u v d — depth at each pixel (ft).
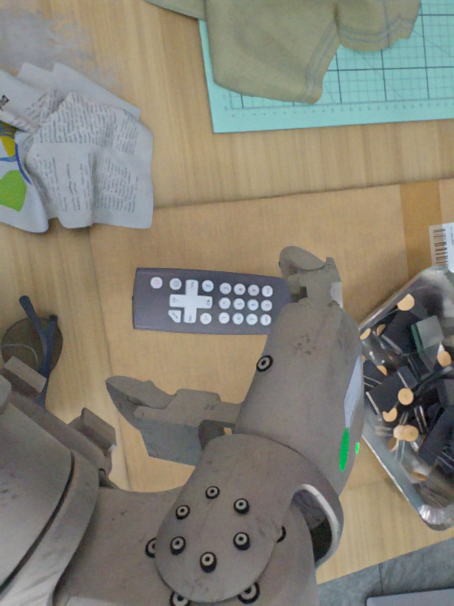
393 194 1.475
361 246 1.453
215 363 1.339
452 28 1.507
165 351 1.295
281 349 0.622
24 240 1.191
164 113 1.274
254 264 1.356
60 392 1.236
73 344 1.239
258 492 0.460
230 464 0.494
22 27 1.163
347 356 0.630
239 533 0.421
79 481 0.442
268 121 1.348
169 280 1.216
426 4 1.475
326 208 1.412
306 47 1.361
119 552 0.446
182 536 0.430
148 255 1.268
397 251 1.491
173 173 1.289
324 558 0.536
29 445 0.421
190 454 0.678
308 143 1.399
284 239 1.378
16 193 1.178
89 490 0.445
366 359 1.470
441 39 1.497
